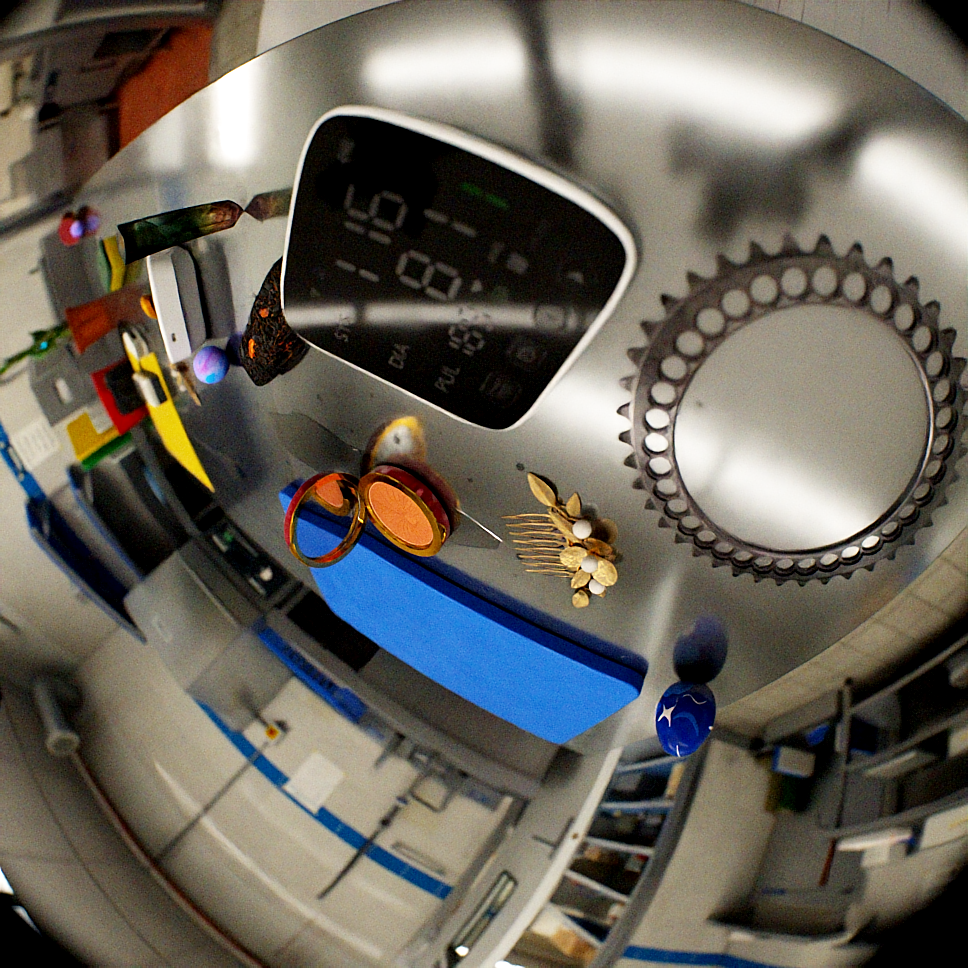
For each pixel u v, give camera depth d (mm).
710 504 151
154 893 547
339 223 118
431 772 1557
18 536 1026
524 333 133
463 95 106
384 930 826
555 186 95
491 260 117
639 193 102
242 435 395
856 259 70
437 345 147
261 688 1609
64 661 1322
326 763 1516
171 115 176
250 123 153
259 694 1607
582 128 97
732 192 85
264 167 169
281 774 1411
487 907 821
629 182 101
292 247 128
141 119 1416
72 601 1397
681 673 225
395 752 1619
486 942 533
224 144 172
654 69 72
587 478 180
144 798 1017
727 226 93
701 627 192
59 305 695
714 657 199
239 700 1460
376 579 358
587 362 149
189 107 163
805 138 60
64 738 832
